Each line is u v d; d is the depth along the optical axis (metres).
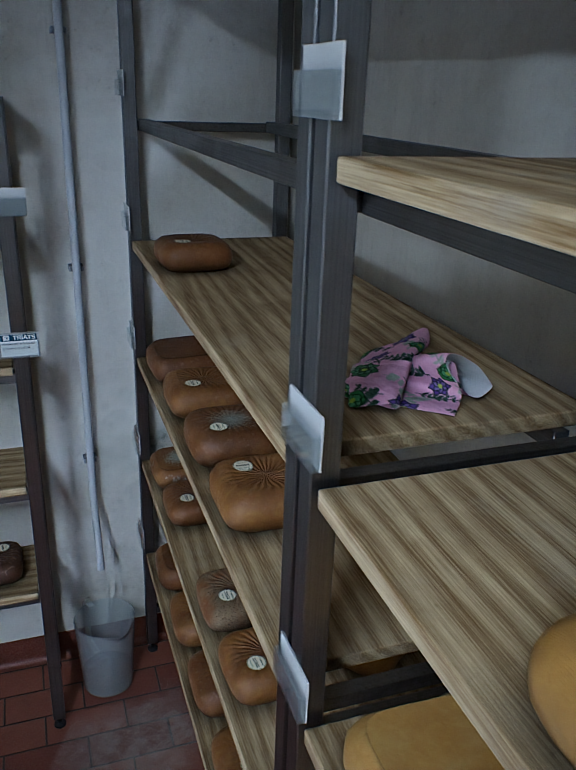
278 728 0.998
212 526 1.320
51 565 2.380
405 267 1.549
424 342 1.104
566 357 1.101
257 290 1.544
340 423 0.768
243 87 2.033
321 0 0.638
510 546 0.688
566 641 0.462
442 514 0.737
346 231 0.691
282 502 1.275
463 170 0.557
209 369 1.833
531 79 1.118
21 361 1.789
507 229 0.428
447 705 0.848
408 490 0.779
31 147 1.914
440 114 1.367
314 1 0.653
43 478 2.261
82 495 2.325
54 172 1.954
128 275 2.119
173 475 2.075
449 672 0.542
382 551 0.673
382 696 1.021
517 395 1.041
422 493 0.775
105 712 2.295
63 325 2.110
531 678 0.476
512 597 0.617
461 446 1.404
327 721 0.951
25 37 1.820
